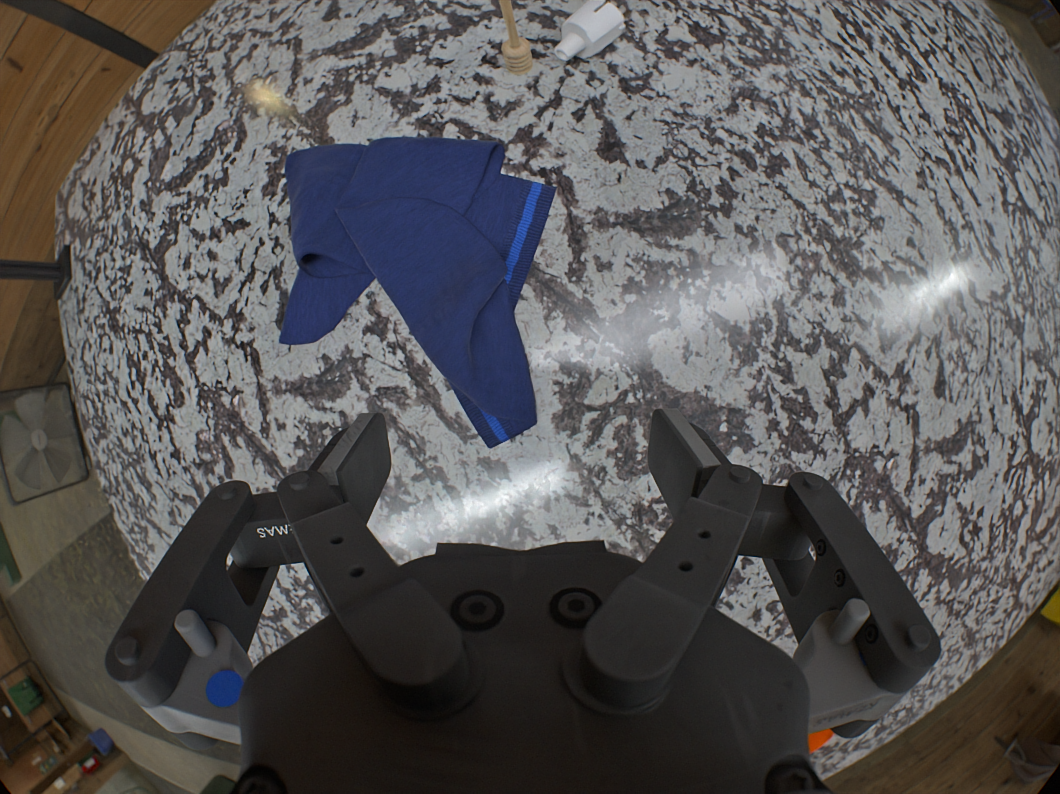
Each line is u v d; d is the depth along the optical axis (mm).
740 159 247
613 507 285
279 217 287
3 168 337
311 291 280
